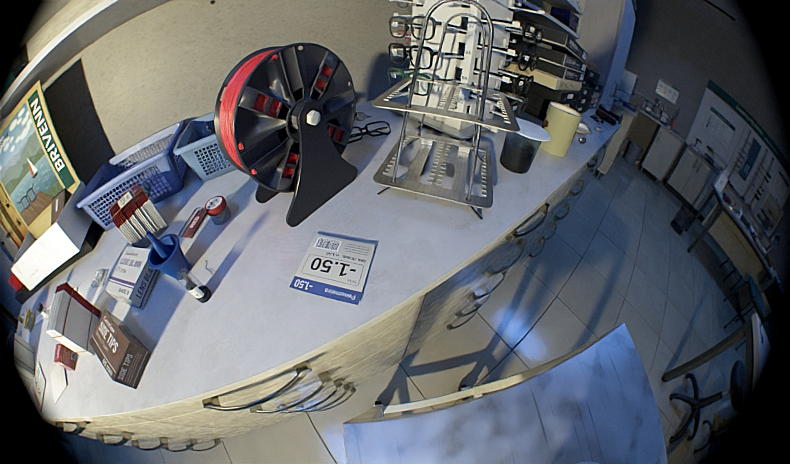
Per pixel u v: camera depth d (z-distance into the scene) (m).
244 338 0.196
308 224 0.323
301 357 0.194
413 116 0.577
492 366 0.834
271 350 0.192
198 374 0.154
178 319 0.194
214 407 0.179
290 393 0.354
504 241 0.472
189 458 0.357
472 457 0.120
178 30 0.293
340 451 0.570
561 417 0.131
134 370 0.116
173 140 0.331
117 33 0.177
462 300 0.622
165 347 0.163
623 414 0.105
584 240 1.363
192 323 0.195
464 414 0.153
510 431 0.133
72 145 0.205
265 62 0.190
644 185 2.040
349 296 0.242
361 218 0.334
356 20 0.538
